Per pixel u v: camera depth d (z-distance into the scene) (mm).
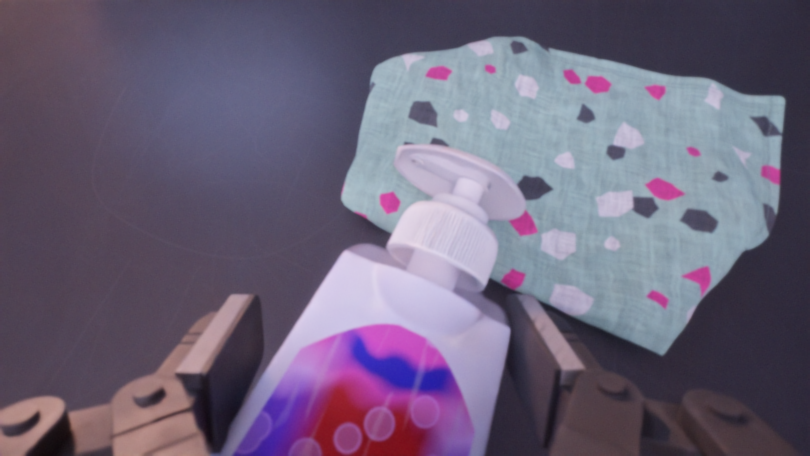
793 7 301
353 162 231
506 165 241
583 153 245
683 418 79
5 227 225
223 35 280
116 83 263
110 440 74
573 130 252
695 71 276
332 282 114
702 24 293
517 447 189
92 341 203
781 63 280
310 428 99
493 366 114
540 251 216
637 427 73
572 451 62
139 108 256
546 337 101
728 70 277
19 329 204
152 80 264
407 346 110
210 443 92
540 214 230
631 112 259
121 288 213
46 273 215
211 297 212
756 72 277
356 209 222
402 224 125
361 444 99
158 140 247
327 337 108
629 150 247
